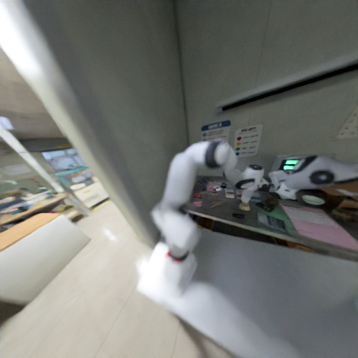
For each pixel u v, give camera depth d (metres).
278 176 0.557
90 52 0.288
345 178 0.361
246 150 0.884
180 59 0.792
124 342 0.732
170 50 0.666
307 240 0.479
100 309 0.912
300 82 0.523
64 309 0.960
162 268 0.479
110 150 0.354
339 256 0.449
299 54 0.535
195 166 0.314
